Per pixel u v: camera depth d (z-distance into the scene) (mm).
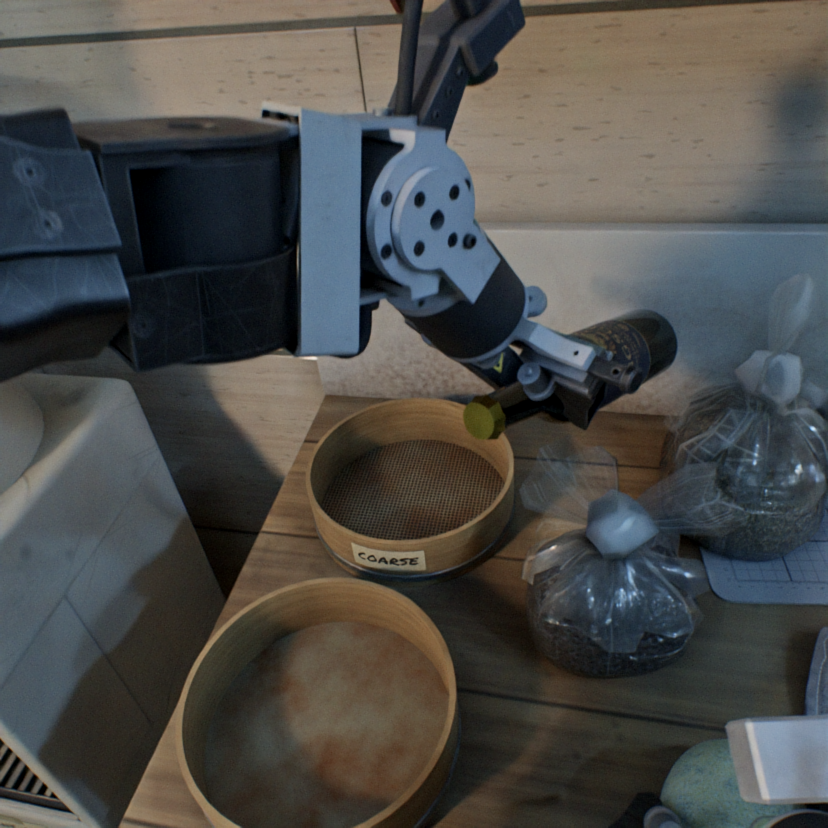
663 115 547
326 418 755
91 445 691
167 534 837
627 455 670
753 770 229
